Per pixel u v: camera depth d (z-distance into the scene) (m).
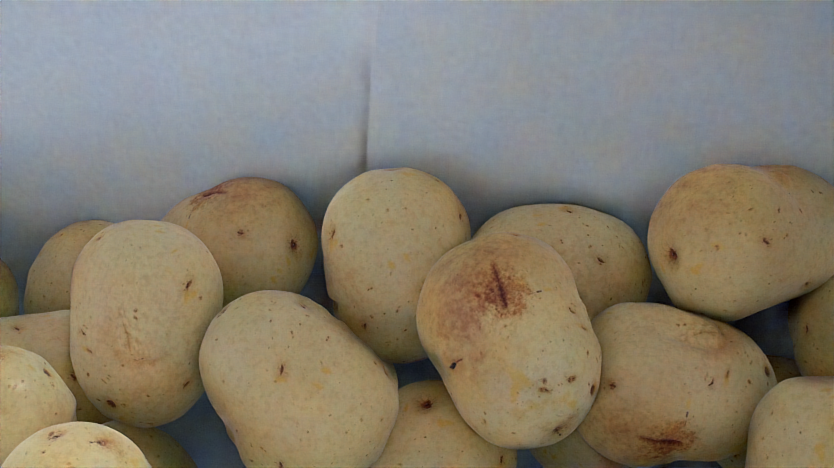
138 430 0.497
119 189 0.590
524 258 0.453
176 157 0.570
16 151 0.583
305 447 0.444
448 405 0.486
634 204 0.549
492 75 0.512
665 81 0.501
